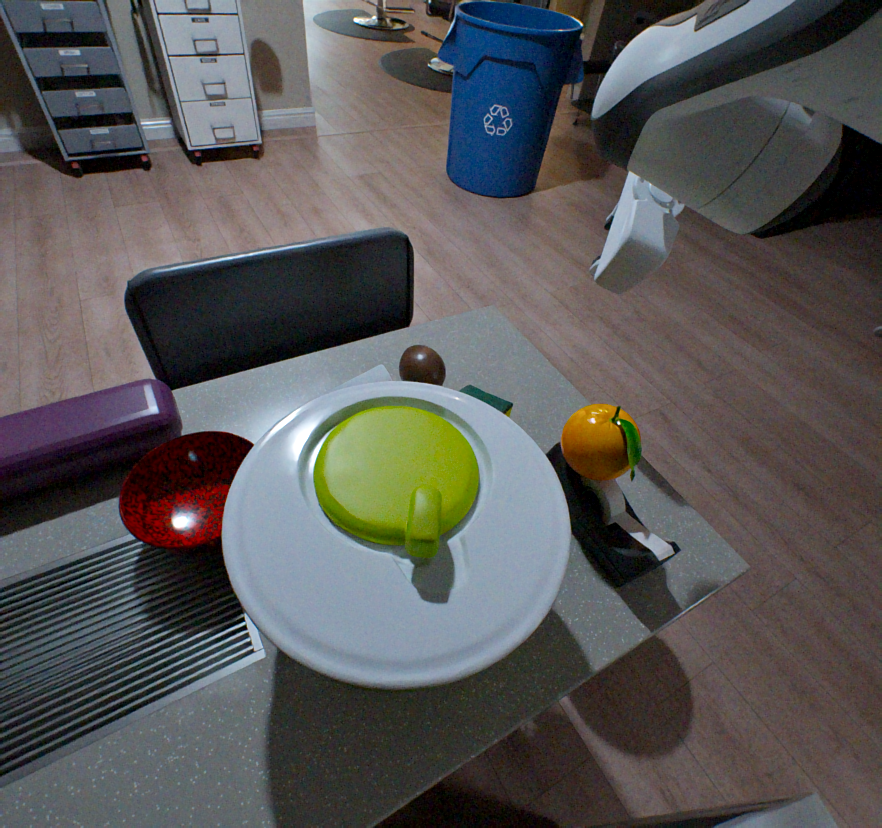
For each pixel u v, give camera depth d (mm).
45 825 340
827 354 2085
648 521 549
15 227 2159
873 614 1318
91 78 2523
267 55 2897
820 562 1409
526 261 2363
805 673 1199
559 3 4774
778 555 1412
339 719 397
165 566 503
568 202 2844
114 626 461
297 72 3030
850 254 2736
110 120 2675
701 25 278
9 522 481
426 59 4613
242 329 697
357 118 3437
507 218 2641
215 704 396
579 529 517
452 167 2819
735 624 1264
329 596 320
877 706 1164
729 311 2236
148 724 383
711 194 372
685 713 1116
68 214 2269
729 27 252
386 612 317
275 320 714
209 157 2805
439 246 2381
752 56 233
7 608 430
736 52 242
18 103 2528
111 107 2371
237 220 2370
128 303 611
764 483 1584
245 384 630
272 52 2899
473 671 302
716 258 2559
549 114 2561
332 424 426
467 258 2332
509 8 2600
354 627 309
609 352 1957
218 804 355
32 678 428
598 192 2977
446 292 2129
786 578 1365
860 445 1740
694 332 2102
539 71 2325
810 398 1884
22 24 2050
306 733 389
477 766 1014
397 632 309
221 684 406
